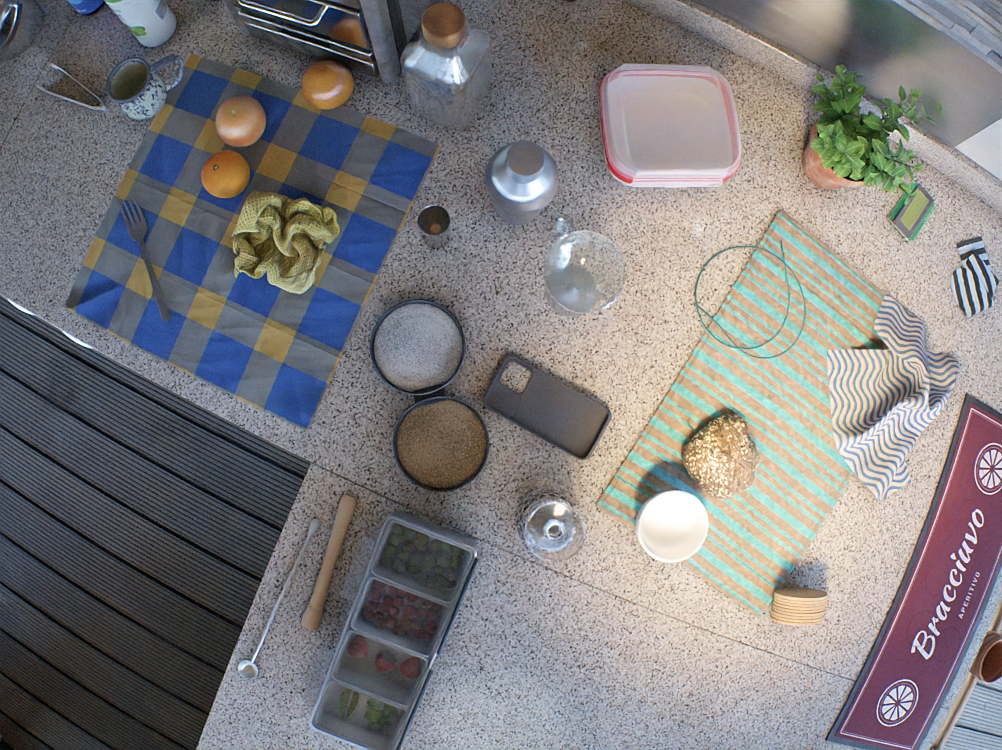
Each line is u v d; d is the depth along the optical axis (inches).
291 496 78.87
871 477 42.14
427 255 43.78
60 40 45.05
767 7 39.07
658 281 43.71
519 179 36.53
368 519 42.61
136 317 43.44
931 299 43.72
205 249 43.77
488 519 42.64
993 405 43.18
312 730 41.55
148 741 76.41
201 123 44.41
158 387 79.79
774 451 42.79
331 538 41.77
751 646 42.07
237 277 43.62
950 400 43.20
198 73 44.69
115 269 43.67
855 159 36.23
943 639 41.75
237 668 41.83
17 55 44.79
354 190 44.04
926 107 39.41
